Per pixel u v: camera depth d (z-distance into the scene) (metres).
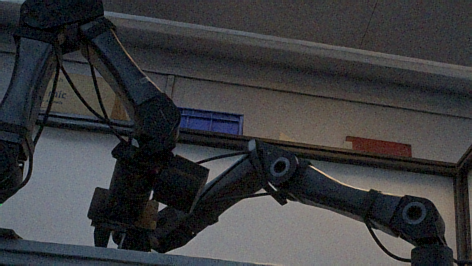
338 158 2.118
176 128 0.938
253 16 2.537
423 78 2.881
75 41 1.012
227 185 1.104
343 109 2.806
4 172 0.828
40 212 1.873
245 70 2.788
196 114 2.252
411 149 2.790
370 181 2.143
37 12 0.936
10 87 0.881
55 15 0.943
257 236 1.978
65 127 1.992
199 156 2.056
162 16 2.554
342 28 2.586
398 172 2.180
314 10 2.492
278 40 1.629
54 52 0.943
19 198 1.878
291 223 2.020
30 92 0.889
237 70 2.779
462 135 2.880
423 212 0.925
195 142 2.058
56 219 1.873
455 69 1.709
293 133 2.701
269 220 2.009
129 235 0.949
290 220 2.024
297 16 2.528
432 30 2.575
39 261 0.740
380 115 2.833
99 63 0.961
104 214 0.927
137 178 0.892
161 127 0.921
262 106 2.727
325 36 2.636
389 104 2.850
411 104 2.875
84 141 1.998
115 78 0.948
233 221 1.984
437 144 2.830
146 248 1.129
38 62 0.909
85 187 1.934
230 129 2.249
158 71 2.676
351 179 2.132
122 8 2.516
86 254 0.754
